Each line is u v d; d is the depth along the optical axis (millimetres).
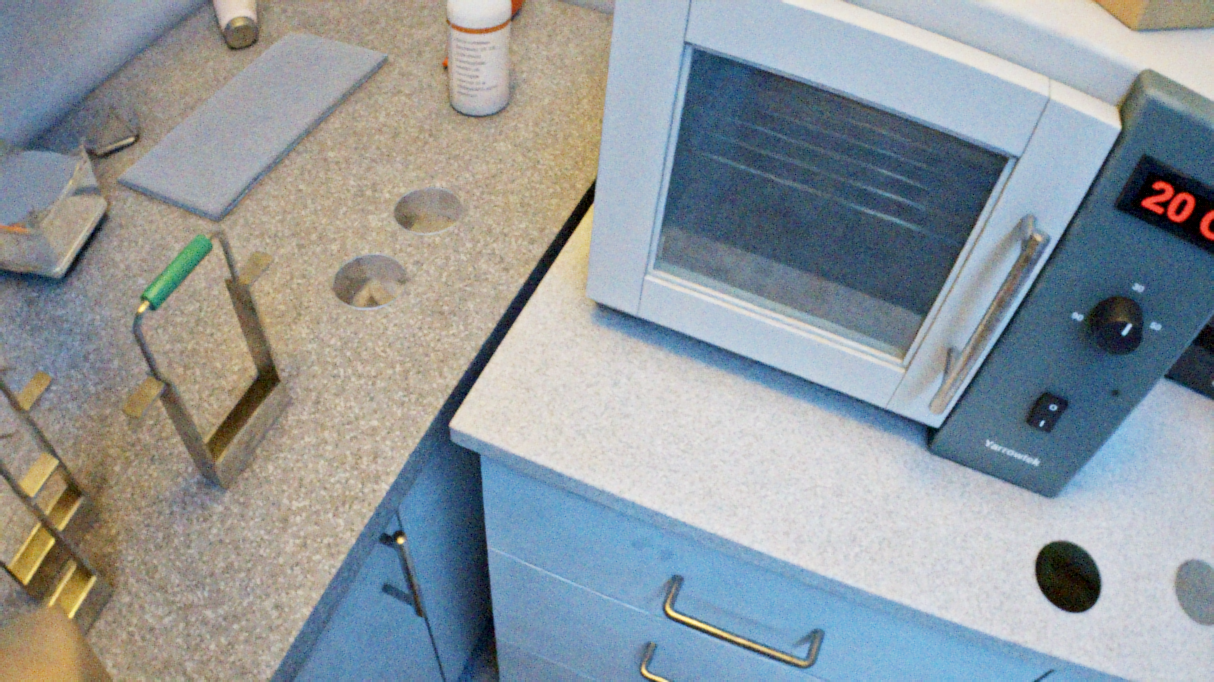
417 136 854
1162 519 644
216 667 508
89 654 174
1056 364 549
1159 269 461
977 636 583
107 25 864
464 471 915
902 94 457
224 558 557
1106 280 485
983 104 440
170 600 532
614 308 727
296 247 745
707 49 490
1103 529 635
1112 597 596
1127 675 554
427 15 1006
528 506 728
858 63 454
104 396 627
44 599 514
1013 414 599
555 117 892
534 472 647
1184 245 441
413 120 871
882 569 601
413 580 728
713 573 690
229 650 517
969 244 516
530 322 715
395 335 694
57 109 841
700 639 800
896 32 437
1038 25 416
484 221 785
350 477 609
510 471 694
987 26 429
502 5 793
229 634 524
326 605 565
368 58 920
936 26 443
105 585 516
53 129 833
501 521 772
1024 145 447
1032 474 636
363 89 900
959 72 433
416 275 736
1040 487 643
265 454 613
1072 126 425
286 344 677
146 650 507
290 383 654
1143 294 479
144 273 711
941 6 433
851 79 464
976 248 511
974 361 521
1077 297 503
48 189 661
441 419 665
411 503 787
